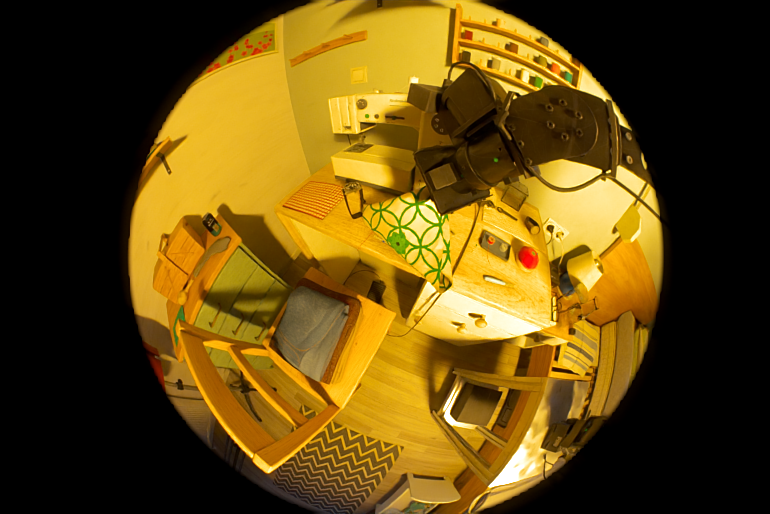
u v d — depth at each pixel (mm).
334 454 443
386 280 1133
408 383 777
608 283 372
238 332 447
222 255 351
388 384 772
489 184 154
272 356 458
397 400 716
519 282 325
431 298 420
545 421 129
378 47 241
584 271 383
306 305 413
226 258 361
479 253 366
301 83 412
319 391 399
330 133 665
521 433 141
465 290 316
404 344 909
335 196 458
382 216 322
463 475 293
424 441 545
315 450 435
